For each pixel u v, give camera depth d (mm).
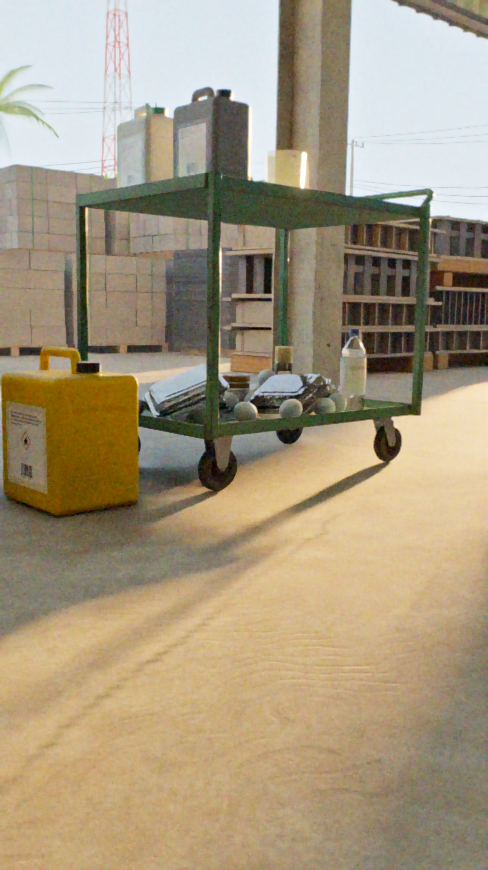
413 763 914
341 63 4827
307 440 3202
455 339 7622
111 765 901
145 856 752
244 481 2413
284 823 804
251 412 2371
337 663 1172
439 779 884
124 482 2060
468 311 7689
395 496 2247
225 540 1790
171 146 2379
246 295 6569
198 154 2184
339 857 755
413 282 6889
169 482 2383
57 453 1932
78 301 2544
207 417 2129
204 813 818
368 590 1482
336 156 4892
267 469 2602
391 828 798
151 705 1039
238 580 1526
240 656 1191
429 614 1369
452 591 1484
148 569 1582
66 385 1921
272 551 1714
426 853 762
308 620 1334
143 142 2348
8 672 1126
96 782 868
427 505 2147
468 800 846
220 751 933
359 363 2682
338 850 765
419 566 1628
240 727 988
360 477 2499
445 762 918
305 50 4955
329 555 1692
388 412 2634
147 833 785
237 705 1043
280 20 4933
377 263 6540
